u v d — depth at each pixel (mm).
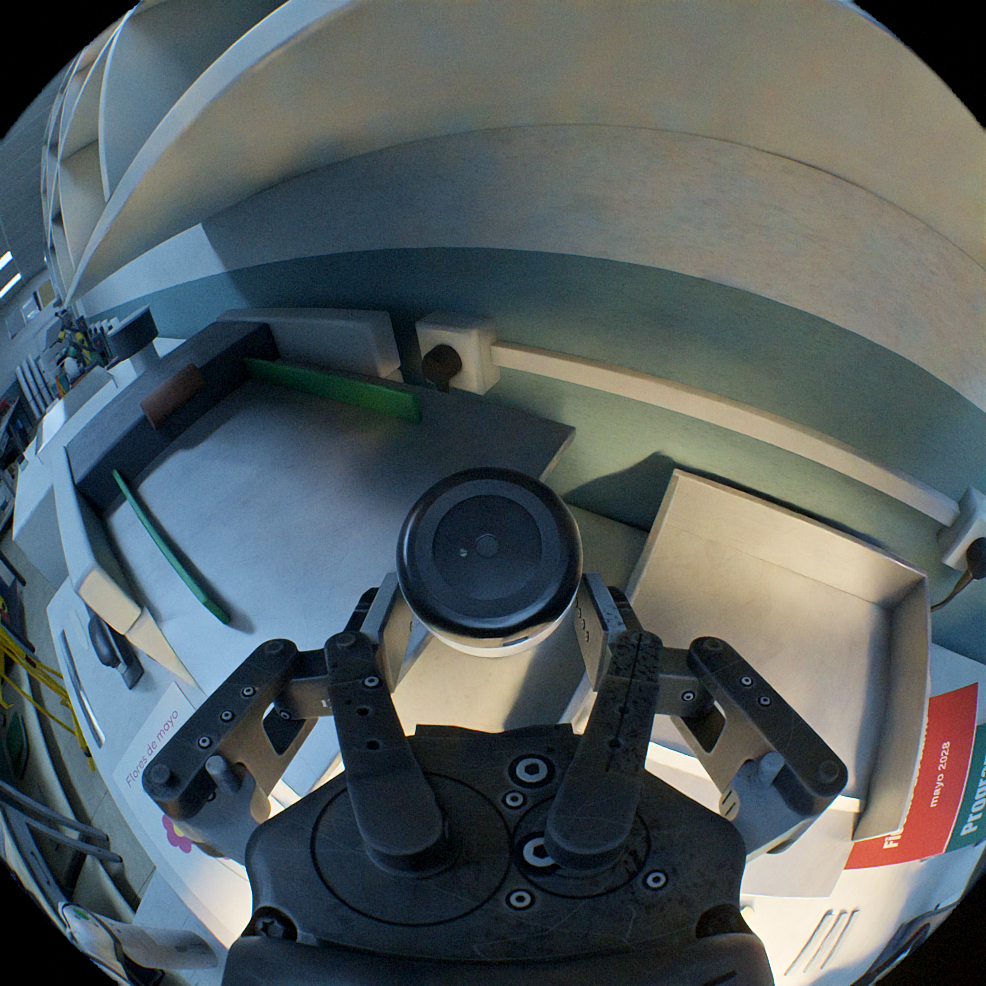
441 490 128
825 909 141
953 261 116
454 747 69
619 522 550
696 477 370
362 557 265
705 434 393
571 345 409
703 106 83
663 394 373
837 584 334
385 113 108
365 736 64
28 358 3714
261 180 242
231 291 651
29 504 472
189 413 412
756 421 333
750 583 363
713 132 152
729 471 404
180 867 222
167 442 395
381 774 54
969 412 178
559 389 457
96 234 92
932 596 301
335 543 275
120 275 966
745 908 186
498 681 407
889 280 180
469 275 408
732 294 284
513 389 491
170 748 54
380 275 464
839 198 166
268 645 91
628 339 370
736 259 260
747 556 384
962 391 175
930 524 267
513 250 363
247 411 415
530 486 127
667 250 289
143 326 679
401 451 334
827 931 110
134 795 274
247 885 231
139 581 261
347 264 475
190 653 218
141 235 178
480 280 406
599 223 302
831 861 153
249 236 517
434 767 64
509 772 64
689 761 255
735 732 72
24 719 762
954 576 264
